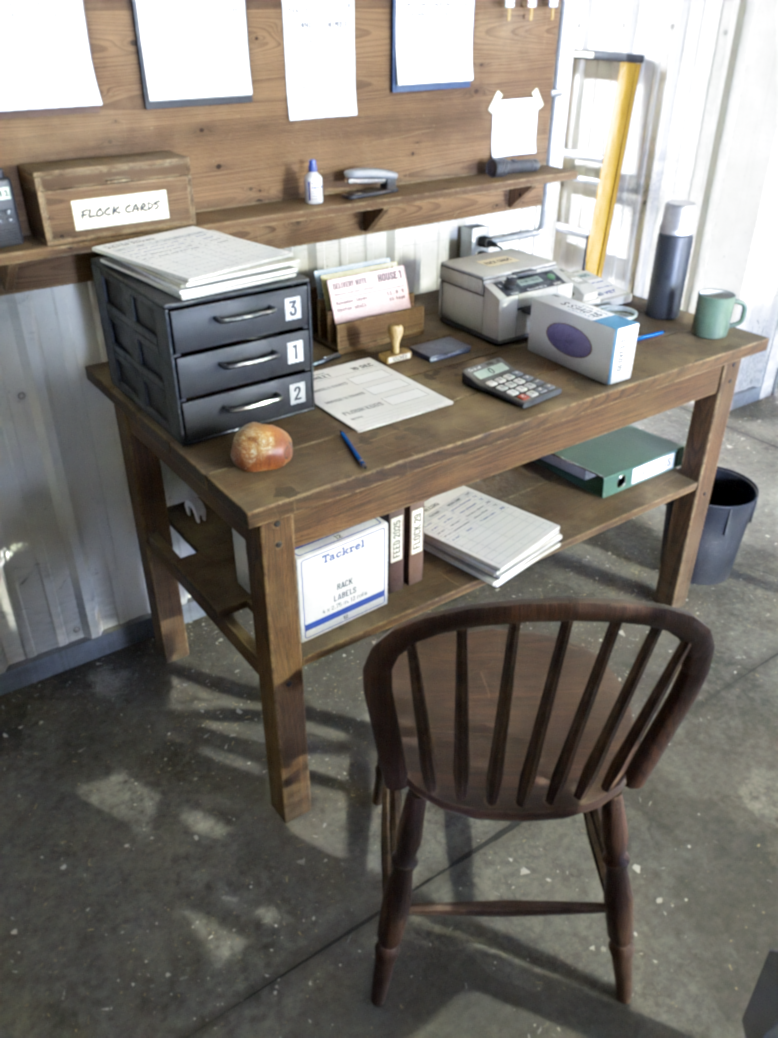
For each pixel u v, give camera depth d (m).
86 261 1.705
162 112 1.668
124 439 1.828
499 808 1.211
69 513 1.938
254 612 1.492
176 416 1.440
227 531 1.908
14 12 1.449
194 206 1.673
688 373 1.809
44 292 1.719
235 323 1.415
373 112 1.933
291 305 1.462
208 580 1.750
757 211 2.971
